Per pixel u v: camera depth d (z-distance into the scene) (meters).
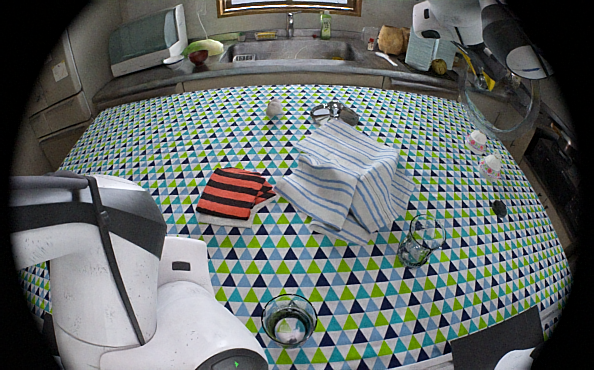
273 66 1.081
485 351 0.323
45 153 1.164
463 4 0.179
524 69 0.143
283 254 0.529
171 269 0.247
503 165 0.749
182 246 0.263
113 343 0.116
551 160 0.898
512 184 0.683
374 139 0.790
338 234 0.559
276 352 0.398
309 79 1.167
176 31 1.277
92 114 1.121
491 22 0.135
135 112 0.944
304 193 0.628
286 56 1.486
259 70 1.091
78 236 0.095
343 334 0.420
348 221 0.581
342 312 0.449
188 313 0.170
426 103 0.997
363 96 0.987
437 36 0.282
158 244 0.161
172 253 0.254
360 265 0.513
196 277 0.262
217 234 0.557
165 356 0.127
